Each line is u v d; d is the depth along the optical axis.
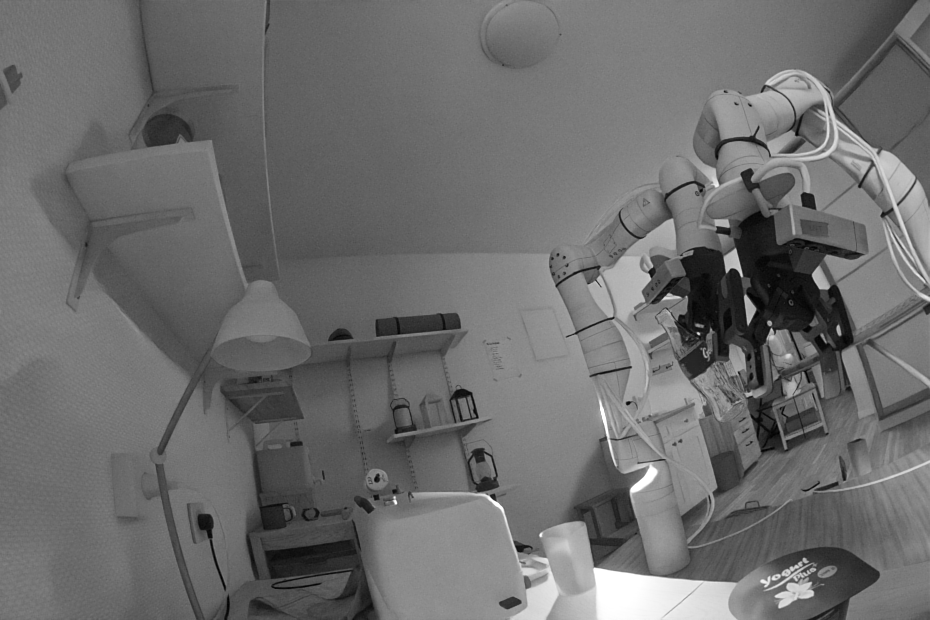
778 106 0.307
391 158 1.804
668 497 0.581
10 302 0.161
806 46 1.182
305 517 1.097
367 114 1.508
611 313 3.117
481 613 0.243
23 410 0.166
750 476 2.251
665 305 3.228
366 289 2.442
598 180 2.346
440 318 2.198
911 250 0.223
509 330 2.667
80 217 0.281
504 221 2.586
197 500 0.586
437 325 2.174
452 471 2.071
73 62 0.187
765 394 0.203
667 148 2.118
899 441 0.997
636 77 1.539
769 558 0.378
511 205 2.427
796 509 0.475
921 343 1.048
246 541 0.856
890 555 0.162
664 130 1.947
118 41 0.264
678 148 2.129
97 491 0.260
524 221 2.640
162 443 0.353
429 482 1.998
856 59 1.140
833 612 0.086
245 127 0.586
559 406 2.511
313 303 2.269
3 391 0.141
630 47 1.356
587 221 2.821
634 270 3.538
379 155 1.763
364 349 2.073
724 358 0.376
